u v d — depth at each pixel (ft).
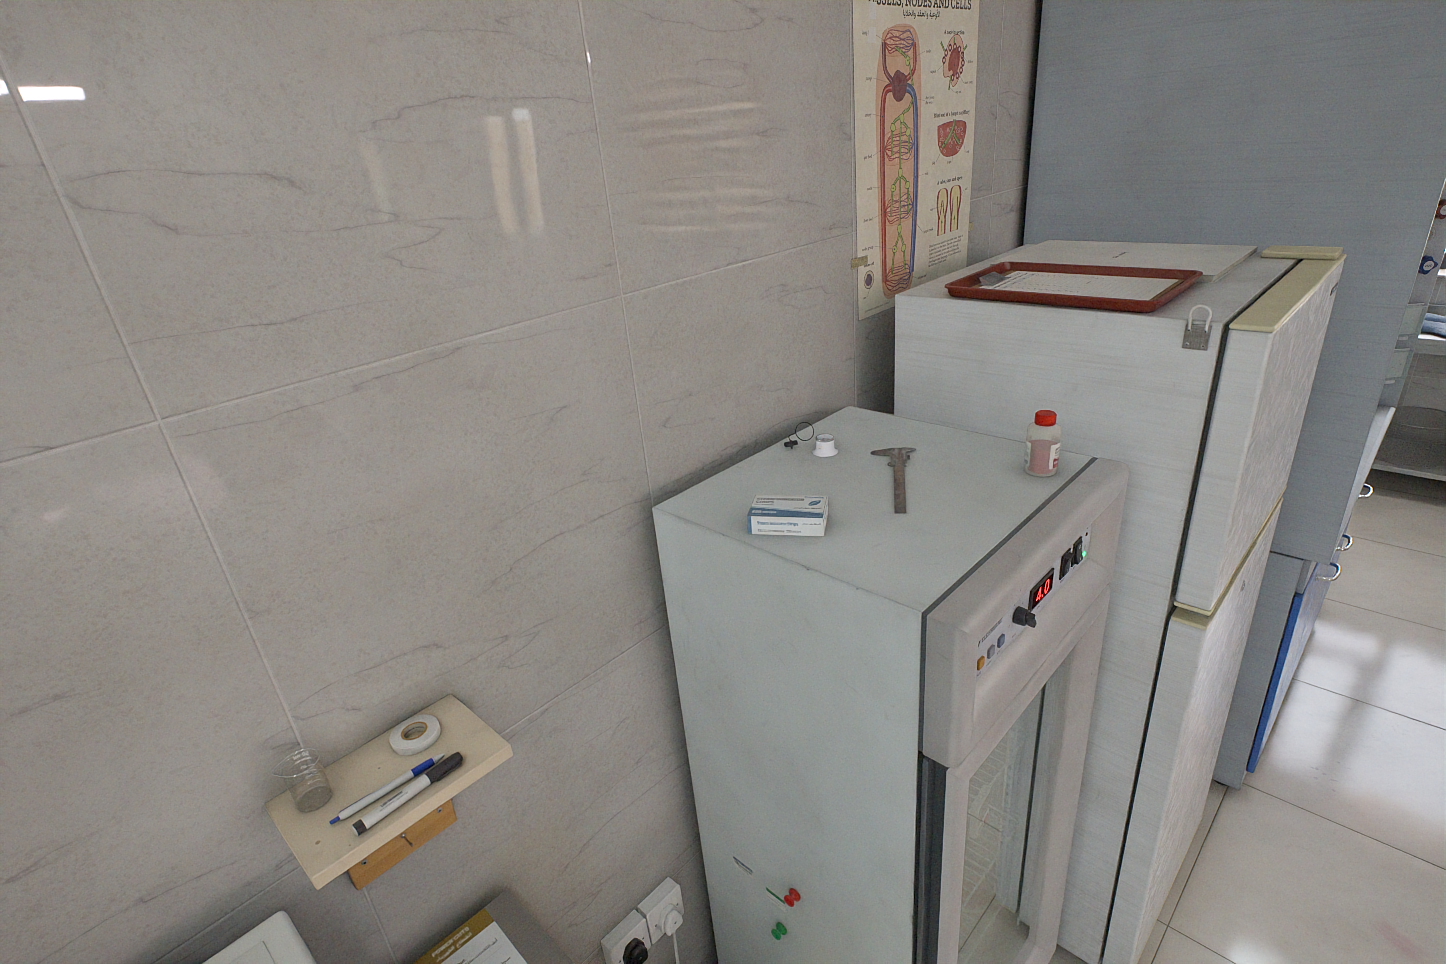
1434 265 7.616
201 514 2.639
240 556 2.761
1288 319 3.755
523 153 3.179
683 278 3.990
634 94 3.504
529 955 3.663
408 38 2.756
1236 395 3.735
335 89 2.627
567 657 4.035
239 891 3.056
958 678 2.918
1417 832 6.758
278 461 2.777
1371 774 7.344
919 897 3.591
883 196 5.099
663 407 4.107
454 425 3.246
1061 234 6.446
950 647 2.879
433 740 3.252
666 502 3.984
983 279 4.748
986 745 3.294
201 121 2.383
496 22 2.970
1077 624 3.950
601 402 3.792
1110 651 4.725
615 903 4.837
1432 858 6.529
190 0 2.296
